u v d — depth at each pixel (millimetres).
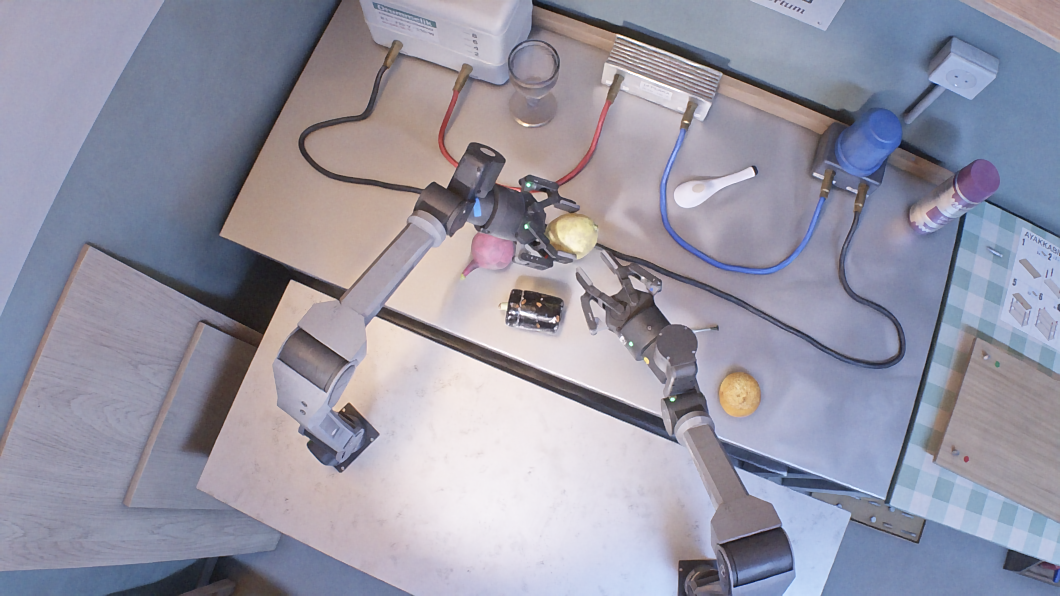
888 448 1282
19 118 806
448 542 1263
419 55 1430
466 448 1299
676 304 1345
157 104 1077
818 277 1353
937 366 1353
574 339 1333
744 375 1289
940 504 1294
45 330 996
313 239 1378
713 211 1383
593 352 1327
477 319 1342
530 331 1337
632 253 1366
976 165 1147
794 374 1315
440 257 1368
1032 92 1087
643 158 1407
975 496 1295
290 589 1989
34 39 779
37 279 945
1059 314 1371
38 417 1013
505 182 1398
